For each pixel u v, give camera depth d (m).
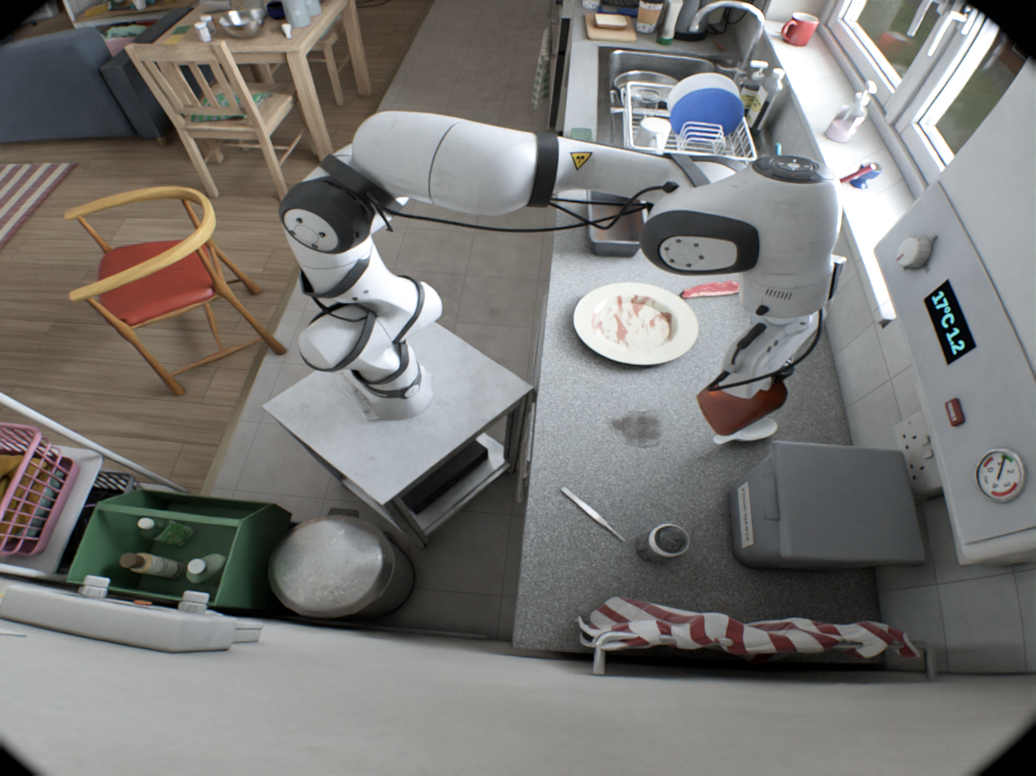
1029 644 0.567
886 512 0.748
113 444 1.943
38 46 2.180
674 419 1.060
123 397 2.047
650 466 1.007
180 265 1.834
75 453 1.437
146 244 1.858
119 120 2.659
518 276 2.415
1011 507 0.356
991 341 0.395
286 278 2.376
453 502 1.720
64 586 1.505
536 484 0.983
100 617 0.367
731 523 0.947
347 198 0.594
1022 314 0.369
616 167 0.598
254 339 2.063
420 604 1.695
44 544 1.284
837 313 1.149
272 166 2.433
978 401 0.403
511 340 2.233
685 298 1.216
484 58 3.431
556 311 1.192
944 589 0.741
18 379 2.076
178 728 0.161
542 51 2.506
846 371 1.093
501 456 1.806
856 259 1.068
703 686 0.501
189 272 1.817
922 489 0.785
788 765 0.177
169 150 2.865
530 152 0.551
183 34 2.197
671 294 1.196
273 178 2.499
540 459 1.009
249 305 2.294
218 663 0.347
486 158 0.534
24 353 2.142
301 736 0.177
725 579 0.903
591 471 0.999
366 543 1.324
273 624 1.101
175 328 2.223
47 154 2.870
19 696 0.153
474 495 1.746
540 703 0.324
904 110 1.215
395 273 2.406
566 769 0.166
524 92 3.208
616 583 0.897
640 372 1.115
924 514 0.815
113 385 2.074
